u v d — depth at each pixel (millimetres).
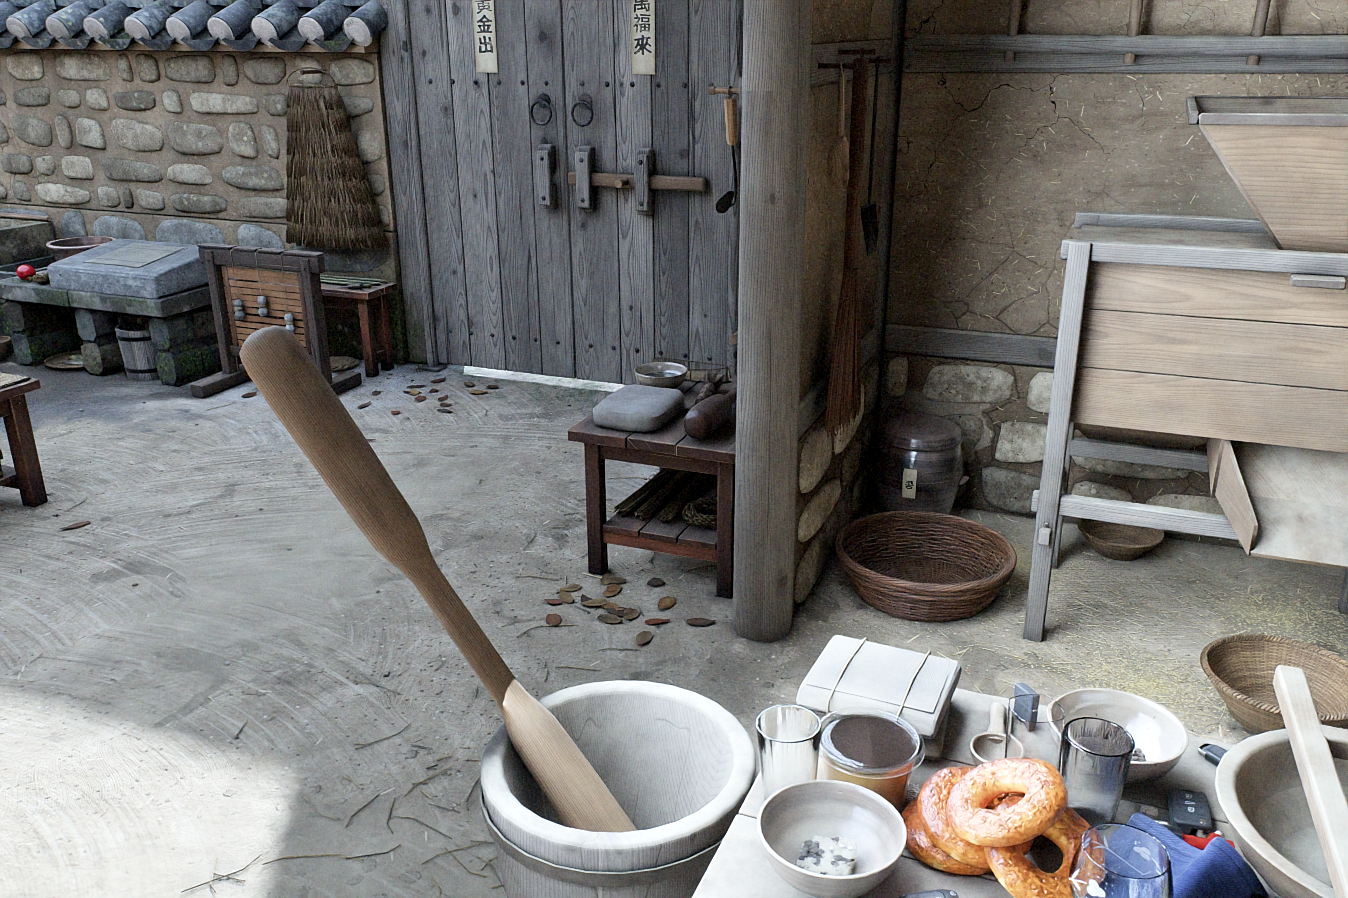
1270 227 2454
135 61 5341
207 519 3656
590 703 1679
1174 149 3143
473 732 2543
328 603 3117
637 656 2844
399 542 1528
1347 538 2524
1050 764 1246
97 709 2644
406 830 2237
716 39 4259
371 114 4951
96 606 3113
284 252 4655
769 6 2380
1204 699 2652
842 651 1567
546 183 4646
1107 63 3123
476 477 3981
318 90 4864
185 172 5430
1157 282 2559
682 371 3432
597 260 4751
